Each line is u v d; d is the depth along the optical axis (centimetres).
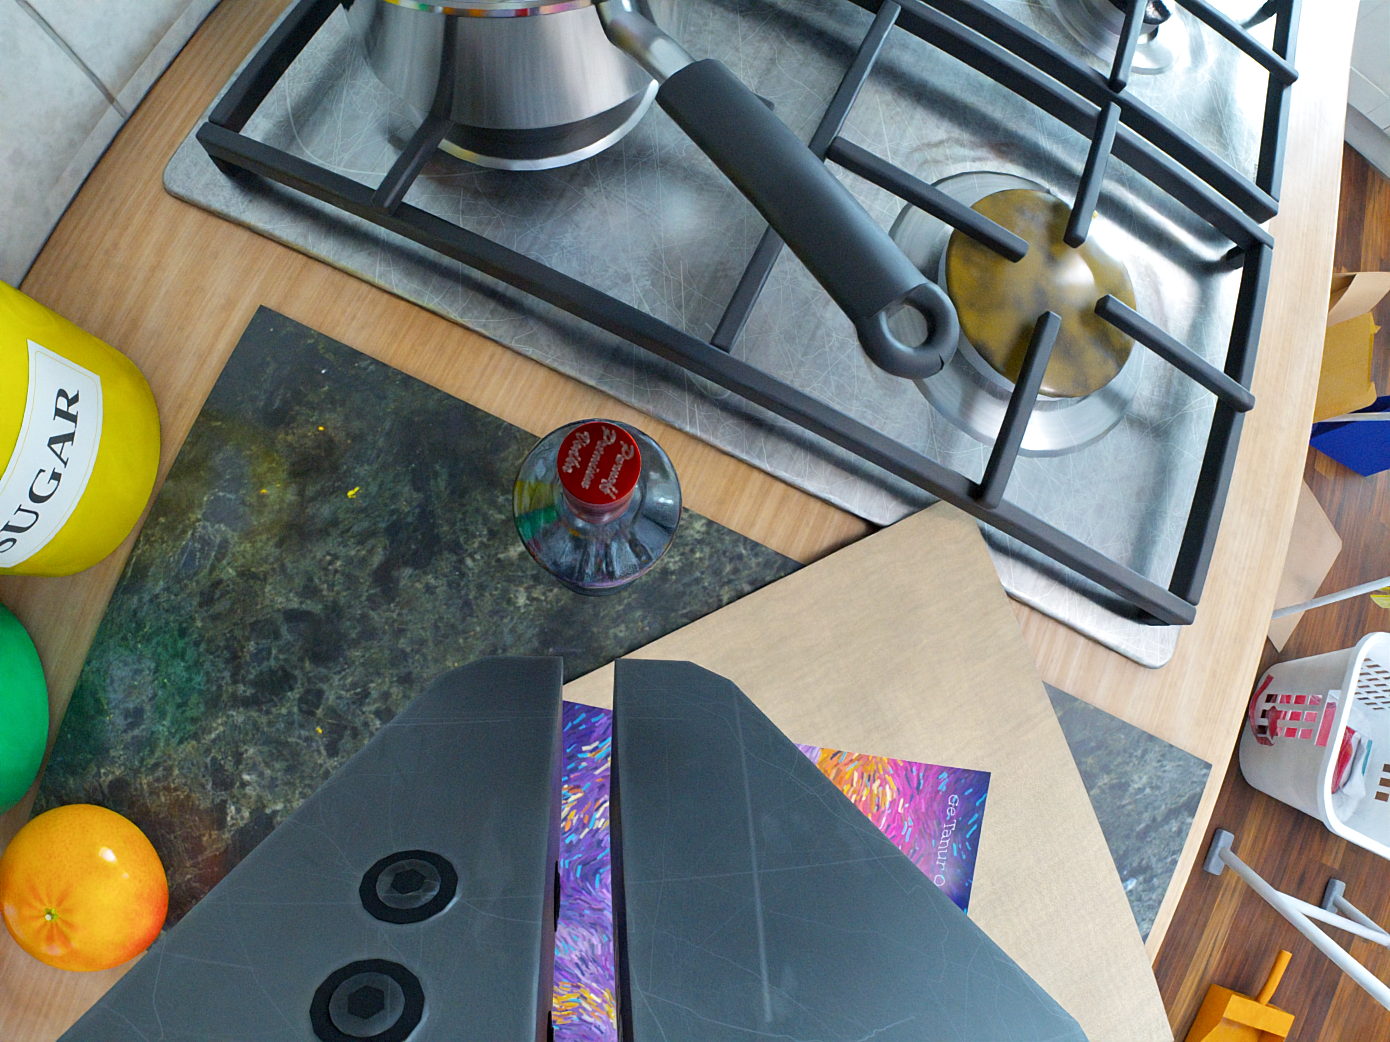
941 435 30.1
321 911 5.2
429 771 7.0
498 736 7.7
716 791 7.2
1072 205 30.0
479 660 9.2
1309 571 140.1
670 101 19.4
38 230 24.7
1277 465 33.8
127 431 22.9
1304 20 39.1
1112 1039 28.5
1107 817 29.9
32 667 23.0
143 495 24.6
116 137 26.4
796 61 31.0
